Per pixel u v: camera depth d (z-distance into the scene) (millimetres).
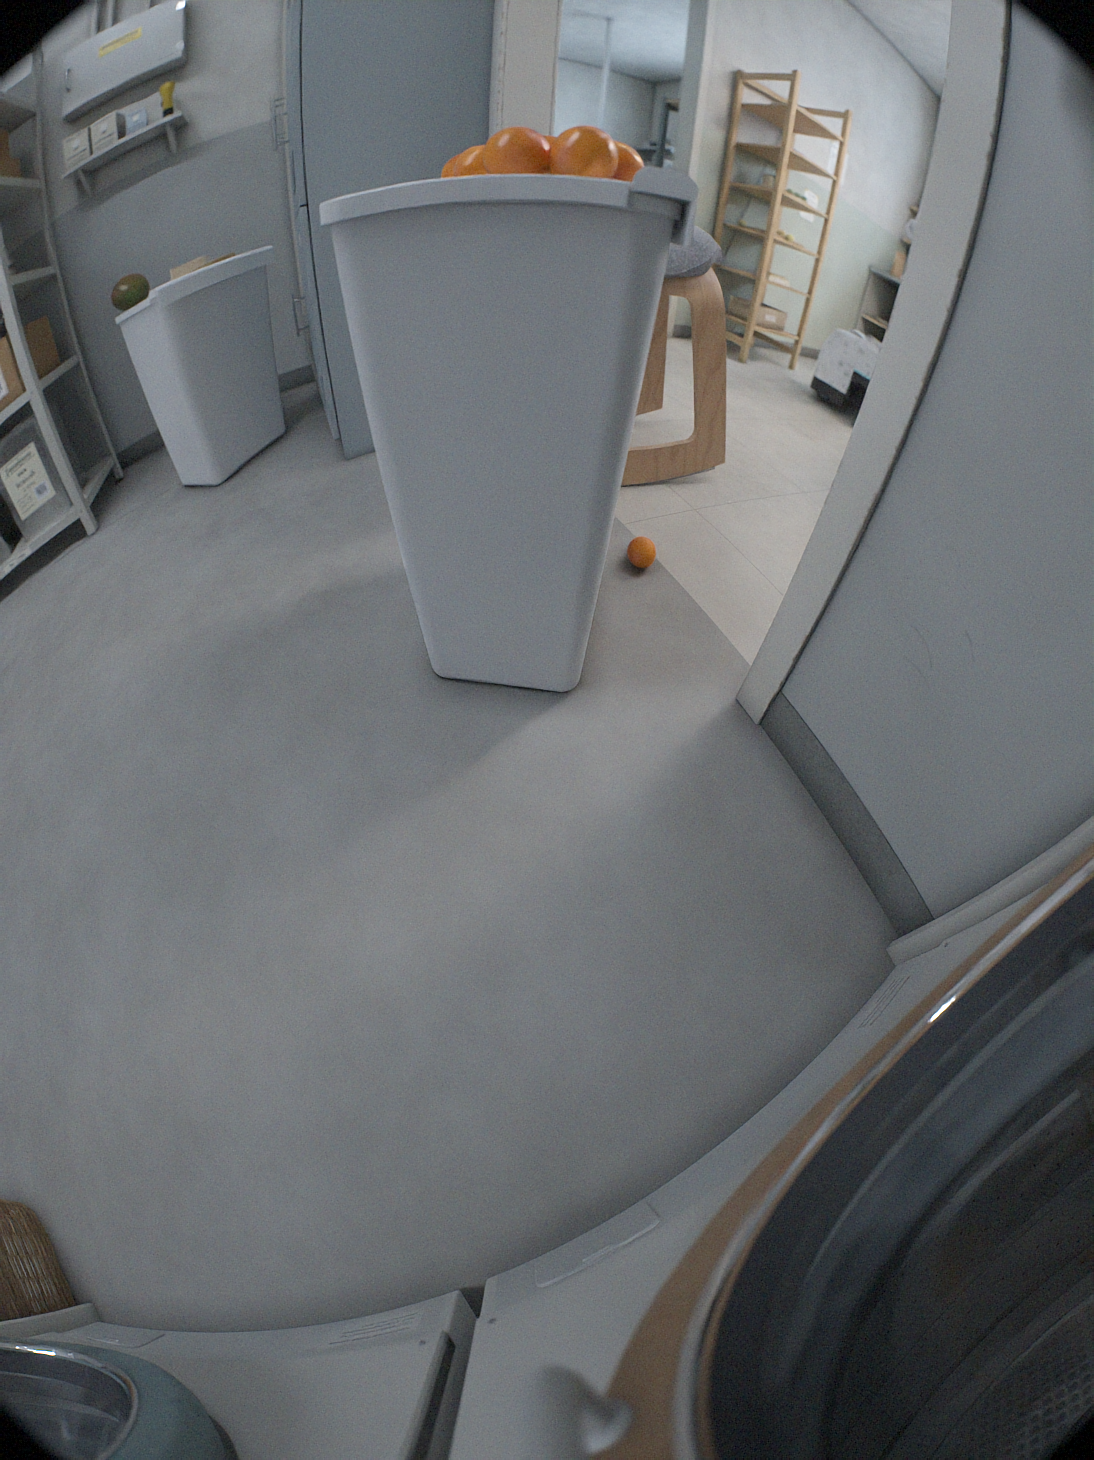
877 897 532
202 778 571
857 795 531
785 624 552
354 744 618
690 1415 54
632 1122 403
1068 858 239
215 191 674
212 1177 311
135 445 1188
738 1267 131
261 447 1110
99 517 1011
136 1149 298
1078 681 225
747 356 1895
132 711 622
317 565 818
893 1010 364
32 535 808
